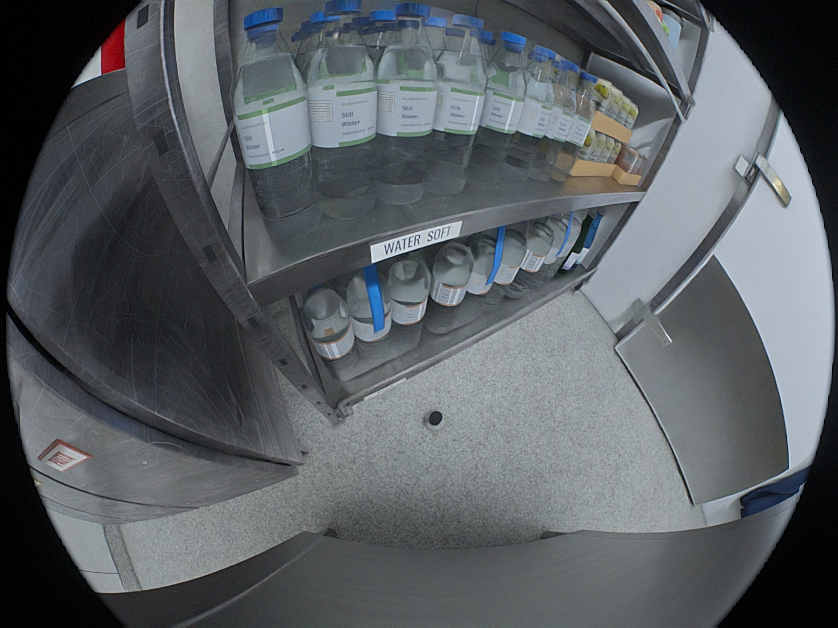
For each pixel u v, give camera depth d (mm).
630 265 795
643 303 782
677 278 608
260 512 505
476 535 549
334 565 264
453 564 325
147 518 280
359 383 614
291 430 564
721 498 341
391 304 509
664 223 591
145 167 151
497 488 625
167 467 165
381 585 225
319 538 380
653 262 691
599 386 824
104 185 77
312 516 533
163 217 212
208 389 256
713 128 231
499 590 208
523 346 885
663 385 699
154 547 287
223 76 220
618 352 894
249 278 206
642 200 639
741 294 323
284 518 513
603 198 448
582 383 826
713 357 466
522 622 122
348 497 578
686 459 582
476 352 853
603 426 739
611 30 201
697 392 542
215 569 353
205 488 281
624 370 873
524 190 347
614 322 955
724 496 326
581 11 182
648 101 406
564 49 449
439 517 574
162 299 196
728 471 344
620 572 155
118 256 114
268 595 128
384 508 574
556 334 930
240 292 203
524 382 811
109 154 70
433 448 677
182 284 255
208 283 356
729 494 301
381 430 689
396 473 630
